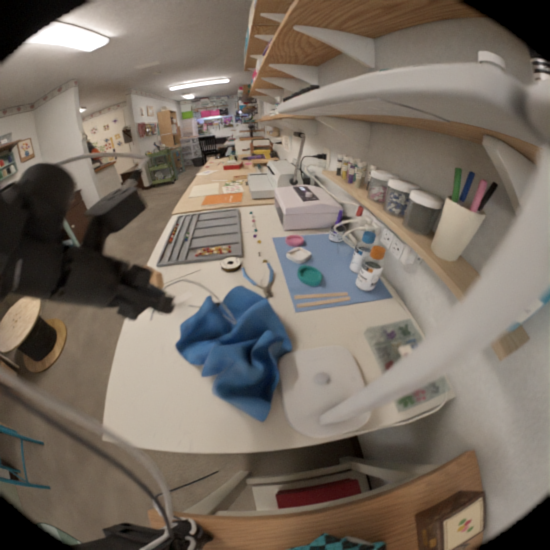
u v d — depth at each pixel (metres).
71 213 1.769
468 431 0.213
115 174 2.363
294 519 0.137
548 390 0.093
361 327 0.396
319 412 0.261
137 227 2.333
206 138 4.315
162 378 0.315
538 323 0.139
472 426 0.209
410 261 0.399
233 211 0.786
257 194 0.866
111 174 2.262
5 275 0.072
